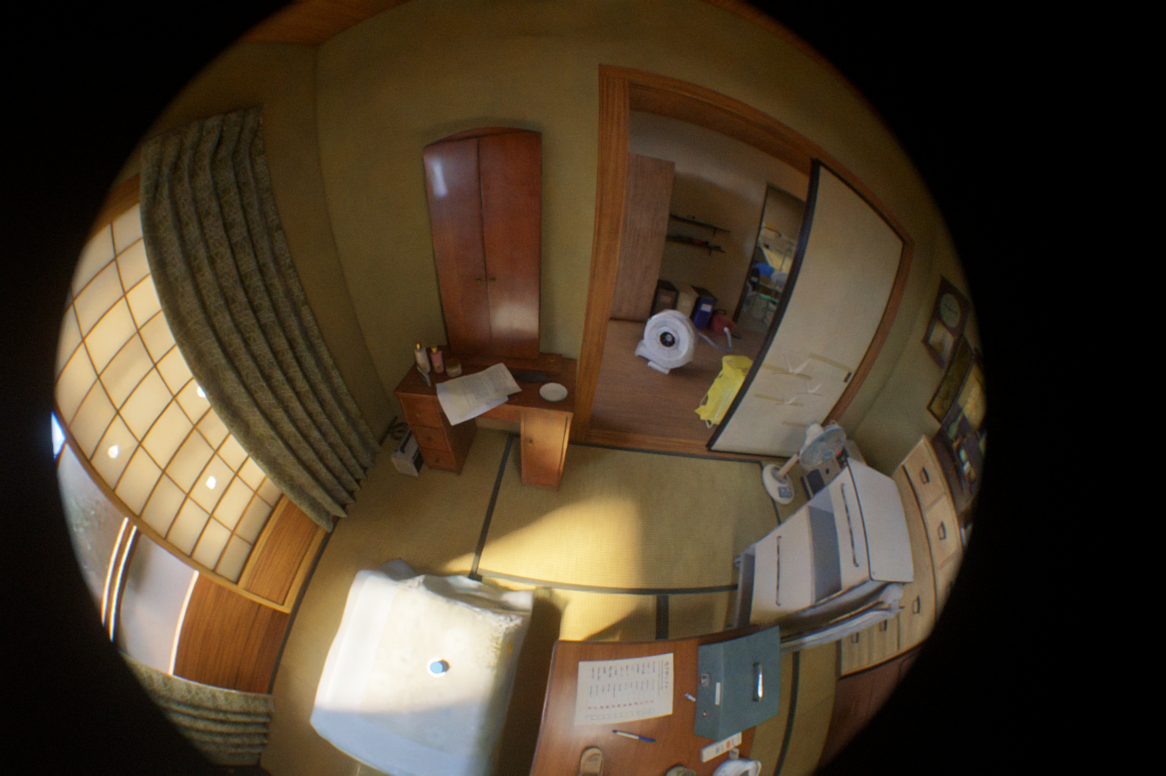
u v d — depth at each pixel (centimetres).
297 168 65.1
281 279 72.9
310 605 94.7
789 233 329.6
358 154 74.5
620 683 53.2
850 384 94.5
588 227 90.0
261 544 81.0
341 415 121.7
